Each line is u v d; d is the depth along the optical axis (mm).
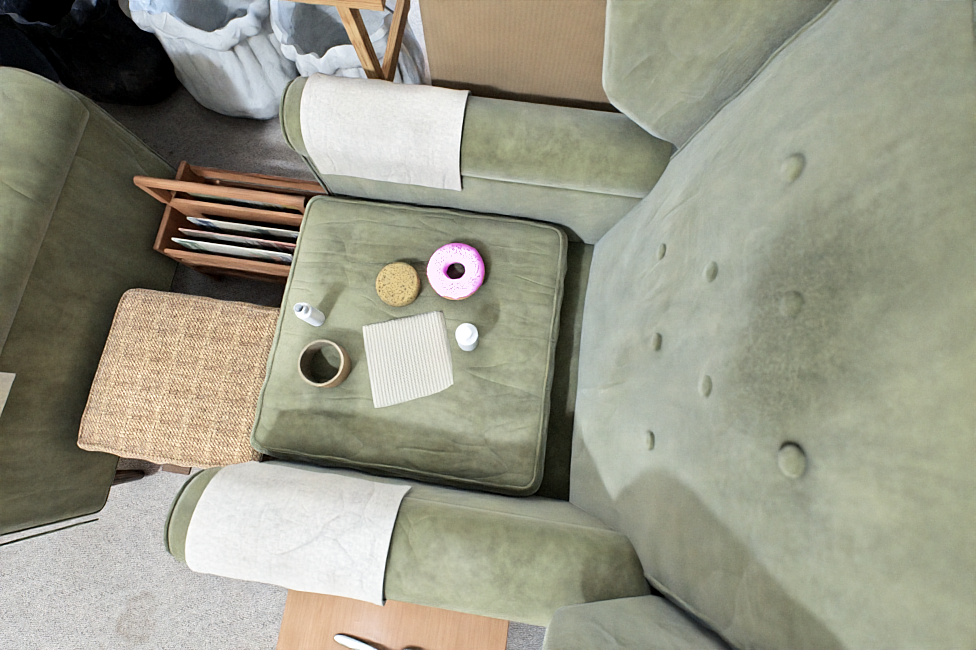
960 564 266
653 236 717
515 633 1147
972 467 268
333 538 609
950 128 314
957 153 307
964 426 276
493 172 788
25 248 817
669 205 681
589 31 706
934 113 325
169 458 928
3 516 858
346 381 846
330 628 769
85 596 1185
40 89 824
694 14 510
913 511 292
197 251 1167
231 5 1462
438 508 662
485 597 600
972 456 269
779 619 378
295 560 605
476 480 811
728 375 476
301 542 607
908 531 294
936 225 309
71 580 1194
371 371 841
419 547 612
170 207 1125
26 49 1403
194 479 661
